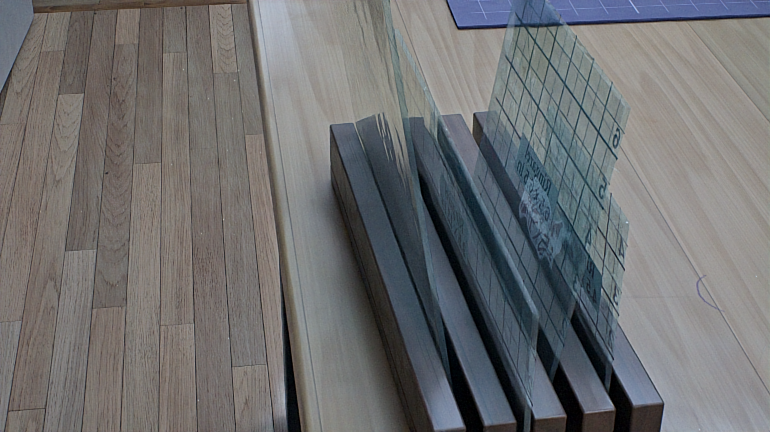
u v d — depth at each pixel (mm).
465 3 1104
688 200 840
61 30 3268
